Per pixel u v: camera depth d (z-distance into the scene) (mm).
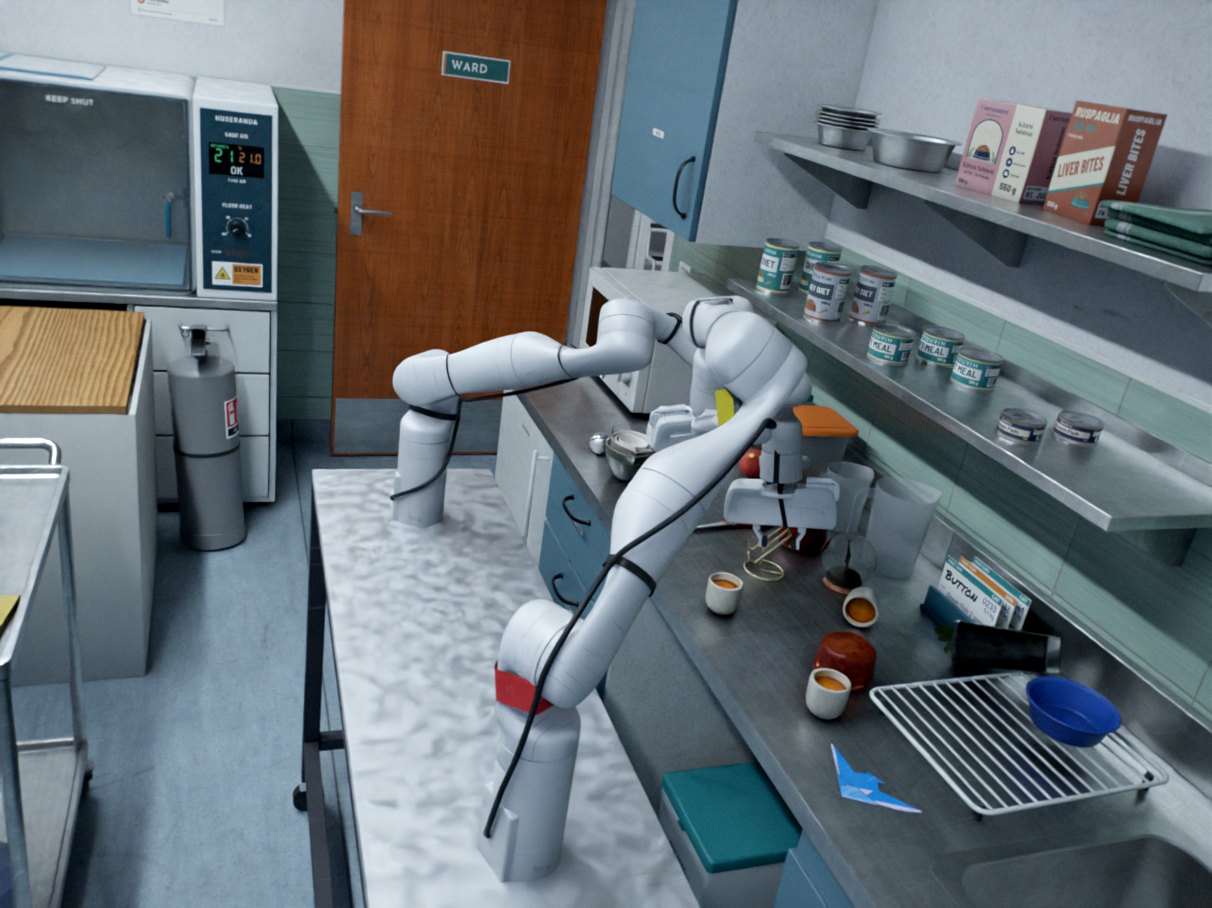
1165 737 1537
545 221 4076
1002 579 1764
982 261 1933
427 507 1917
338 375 4051
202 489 3303
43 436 2426
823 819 1313
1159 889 1395
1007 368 1864
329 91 3765
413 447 1866
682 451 1152
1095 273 1684
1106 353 1664
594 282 2791
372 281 3942
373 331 4024
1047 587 1786
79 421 2439
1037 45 1803
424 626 1629
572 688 1068
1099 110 1466
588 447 2329
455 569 1803
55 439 2438
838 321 2071
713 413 1603
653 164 2516
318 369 4182
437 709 1446
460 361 1753
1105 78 1664
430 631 1618
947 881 1245
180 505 3355
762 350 1181
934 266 2062
